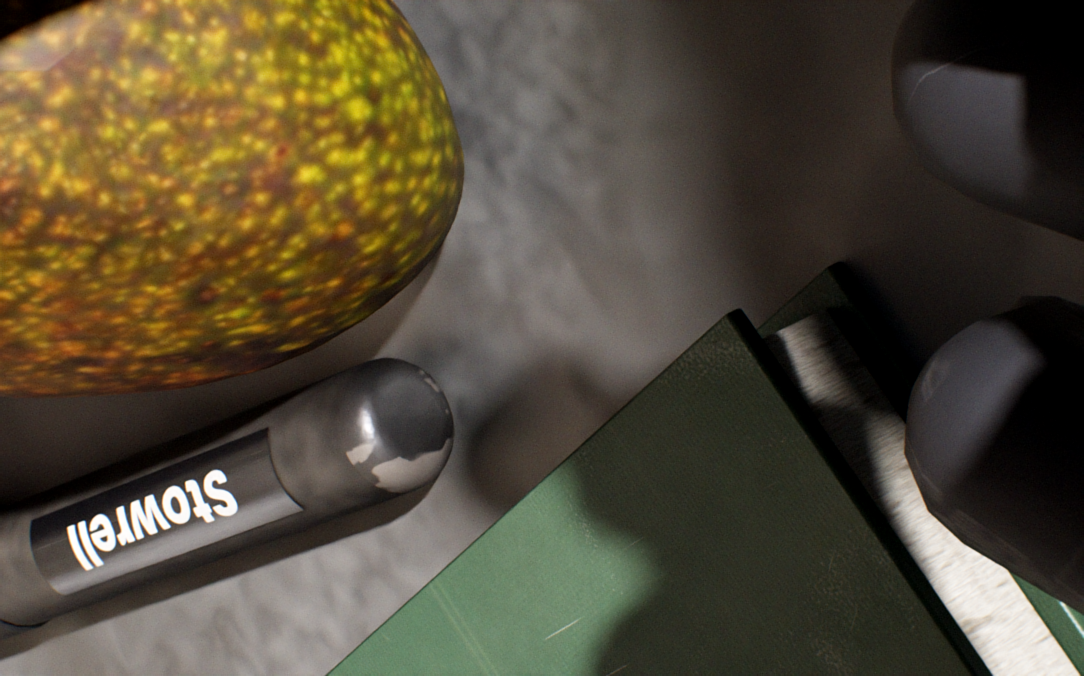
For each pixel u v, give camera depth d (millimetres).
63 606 358
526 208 297
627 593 278
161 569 340
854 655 260
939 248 262
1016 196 154
